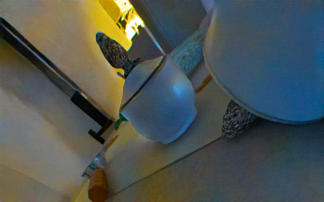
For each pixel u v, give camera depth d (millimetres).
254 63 77
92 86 1536
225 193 131
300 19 58
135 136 416
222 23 80
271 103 88
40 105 1412
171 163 219
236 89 92
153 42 960
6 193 1086
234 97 96
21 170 1180
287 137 120
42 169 1276
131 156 348
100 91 1588
